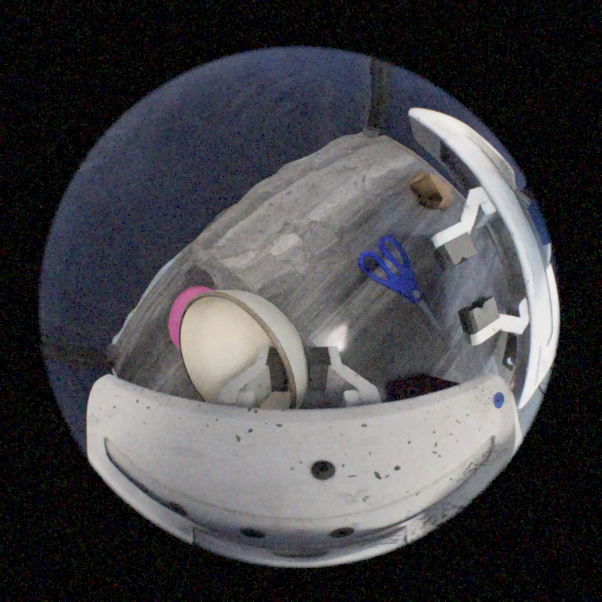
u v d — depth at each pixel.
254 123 0.189
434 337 0.257
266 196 0.312
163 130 0.099
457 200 0.291
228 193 0.281
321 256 0.287
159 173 0.160
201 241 0.307
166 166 0.161
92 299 0.181
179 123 0.107
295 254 0.290
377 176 0.307
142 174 0.135
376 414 0.053
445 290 0.266
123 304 0.264
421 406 0.052
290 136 0.257
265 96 0.144
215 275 0.295
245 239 0.300
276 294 0.283
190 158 0.179
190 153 0.171
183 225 0.263
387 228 0.288
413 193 0.297
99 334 0.241
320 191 0.306
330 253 0.287
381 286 0.275
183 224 0.262
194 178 0.215
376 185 0.303
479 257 0.269
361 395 0.069
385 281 0.265
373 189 0.302
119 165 0.081
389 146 0.322
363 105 0.231
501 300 0.250
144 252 0.245
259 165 0.280
